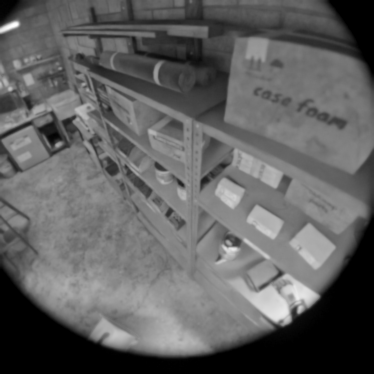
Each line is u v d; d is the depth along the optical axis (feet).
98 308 5.036
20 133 9.080
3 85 8.428
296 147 1.432
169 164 2.940
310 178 1.241
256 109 1.530
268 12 2.139
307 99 1.203
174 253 5.947
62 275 5.805
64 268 6.002
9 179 9.595
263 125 1.557
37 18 8.927
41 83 10.659
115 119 4.171
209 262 3.723
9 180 9.533
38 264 6.057
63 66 11.138
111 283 5.646
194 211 2.946
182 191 3.480
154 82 2.657
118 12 4.467
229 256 3.399
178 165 2.910
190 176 2.510
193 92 2.439
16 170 9.940
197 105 2.144
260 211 2.330
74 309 4.955
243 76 1.462
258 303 3.024
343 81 0.983
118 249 6.557
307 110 1.239
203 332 4.456
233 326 4.496
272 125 1.499
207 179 4.008
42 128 11.848
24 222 7.461
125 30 2.721
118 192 8.394
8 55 8.729
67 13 7.002
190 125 1.987
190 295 5.292
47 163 10.514
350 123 1.058
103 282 5.668
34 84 10.398
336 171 1.236
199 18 2.812
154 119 3.662
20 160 9.607
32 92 10.504
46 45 9.927
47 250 6.508
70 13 6.648
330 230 2.133
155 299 5.251
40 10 8.812
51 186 9.096
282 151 1.448
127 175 5.652
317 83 1.107
